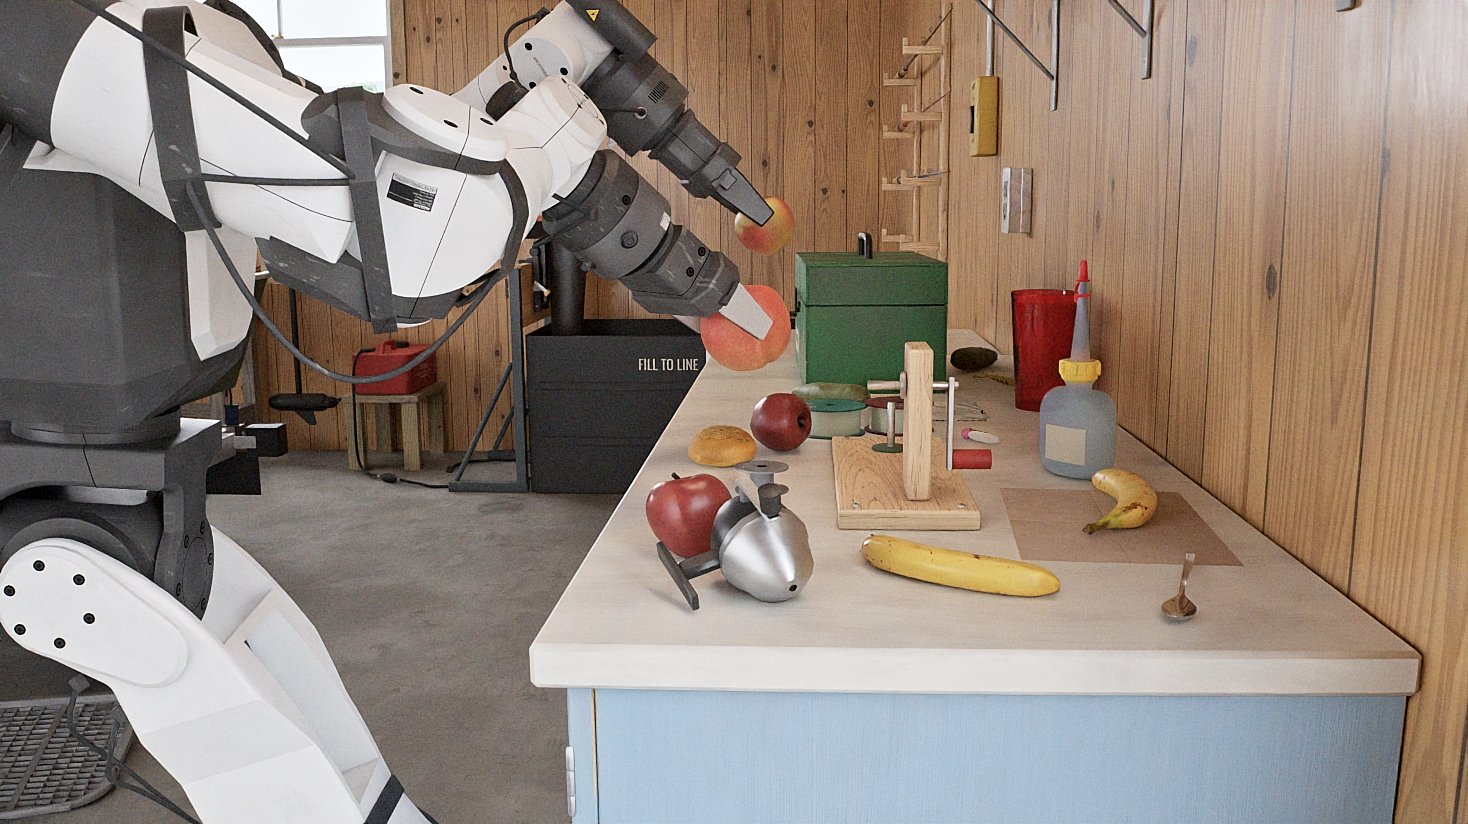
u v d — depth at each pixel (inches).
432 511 179.46
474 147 27.08
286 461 214.37
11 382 31.28
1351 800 30.21
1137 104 55.52
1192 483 46.39
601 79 45.84
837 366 67.78
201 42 26.09
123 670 33.33
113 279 30.58
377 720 107.13
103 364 31.26
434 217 27.58
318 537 165.77
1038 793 30.66
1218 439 44.46
